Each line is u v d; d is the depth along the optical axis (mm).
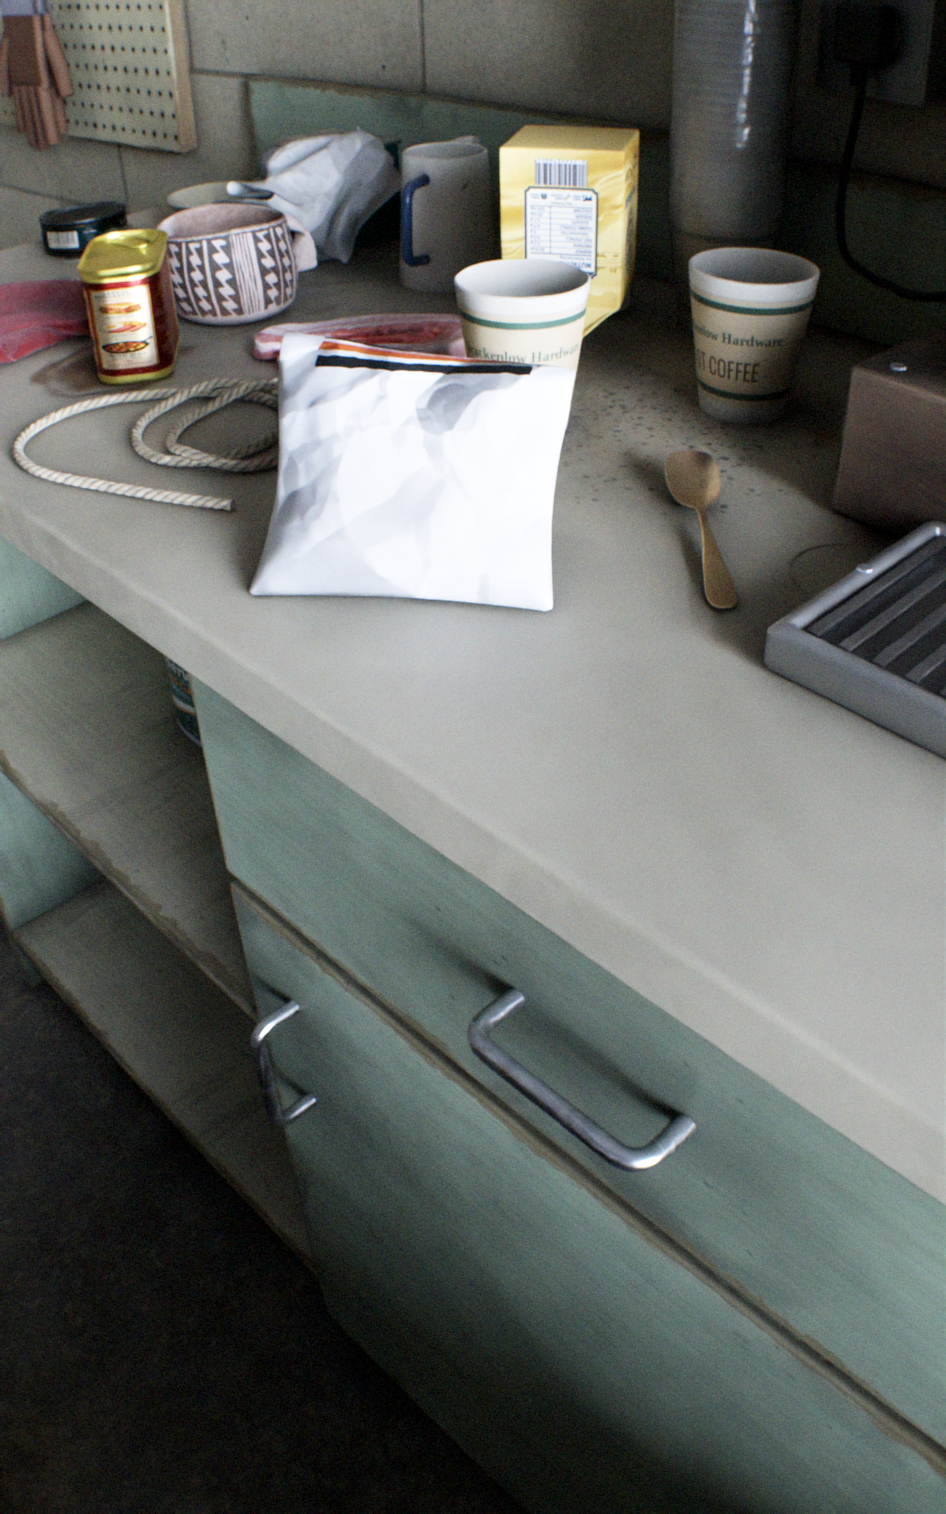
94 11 1373
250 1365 1185
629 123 947
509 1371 822
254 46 1231
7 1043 1517
